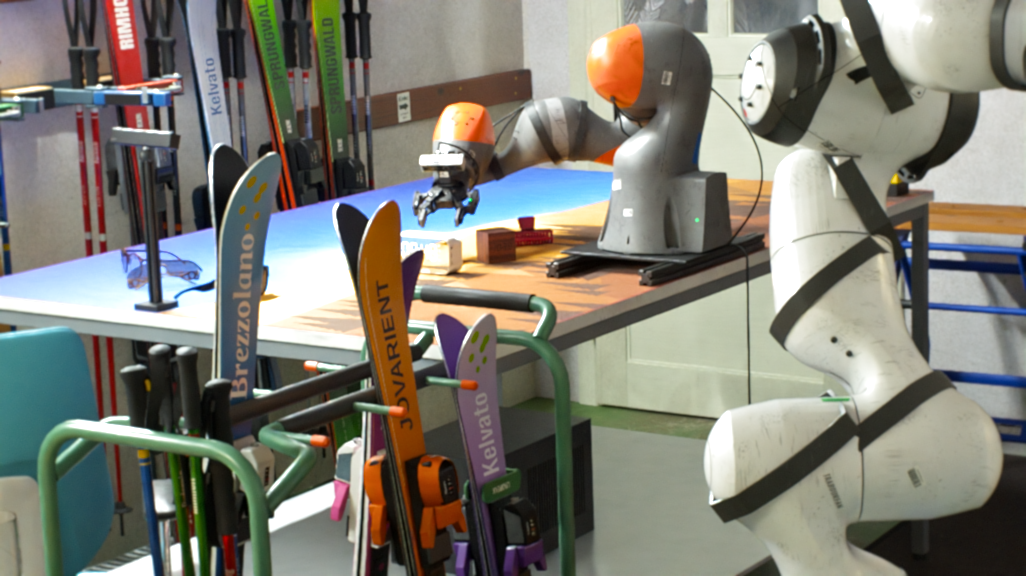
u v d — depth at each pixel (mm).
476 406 3420
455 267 4422
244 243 3163
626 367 6982
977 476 1893
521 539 3399
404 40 6493
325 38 6007
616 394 7020
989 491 1909
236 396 3219
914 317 5322
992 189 6244
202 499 2988
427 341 3572
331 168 6032
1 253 5228
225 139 5640
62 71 5349
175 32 5671
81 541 3454
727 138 6651
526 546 3401
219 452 2878
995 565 5372
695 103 4355
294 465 2932
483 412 3433
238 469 2864
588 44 6847
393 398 3275
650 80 4326
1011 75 1797
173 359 5445
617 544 4906
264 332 4001
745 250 4369
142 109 5408
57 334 3316
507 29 6939
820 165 2006
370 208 5311
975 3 1782
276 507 2885
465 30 6748
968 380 6169
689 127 4361
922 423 1893
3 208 5123
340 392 5951
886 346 1924
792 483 1883
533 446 4779
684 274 4325
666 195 4362
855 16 1875
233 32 5679
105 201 5505
